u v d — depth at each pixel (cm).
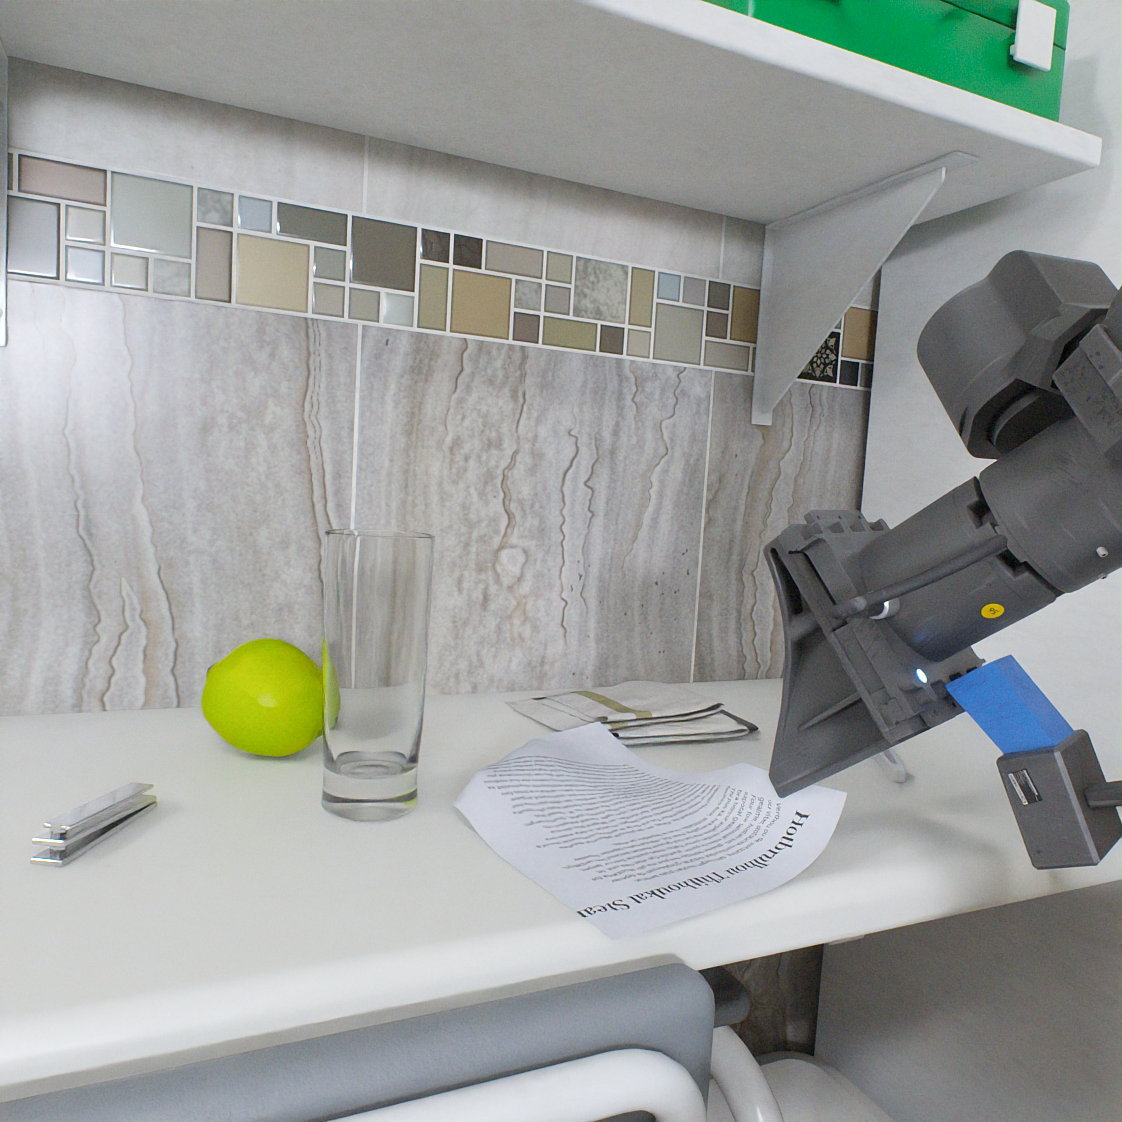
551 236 67.5
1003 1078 66.8
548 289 67.8
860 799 49.0
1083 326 29.5
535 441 68.6
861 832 44.0
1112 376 26.5
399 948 30.6
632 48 46.8
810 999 86.9
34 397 54.3
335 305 61.3
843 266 68.1
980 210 69.9
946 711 35.3
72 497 55.7
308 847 38.5
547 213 67.2
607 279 69.8
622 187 68.2
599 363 70.3
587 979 32.8
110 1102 24.0
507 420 67.5
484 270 65.6
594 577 72.0
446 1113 25.9
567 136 59.0
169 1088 24.6
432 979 30.2
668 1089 28.8
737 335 75.5
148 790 44.1
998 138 55.4
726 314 74.8
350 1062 26.4
